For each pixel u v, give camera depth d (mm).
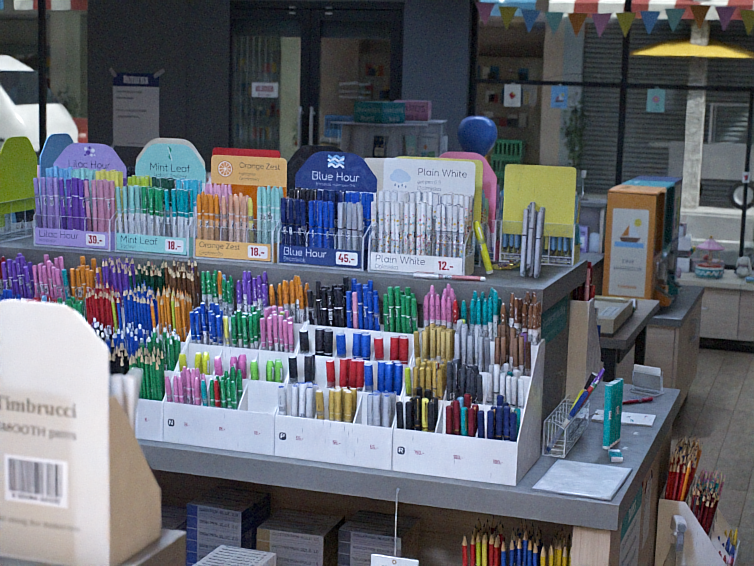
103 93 5544
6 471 1151
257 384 2767
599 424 3034
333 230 2903
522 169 3054
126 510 1159
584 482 2574
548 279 2846
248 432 2729
